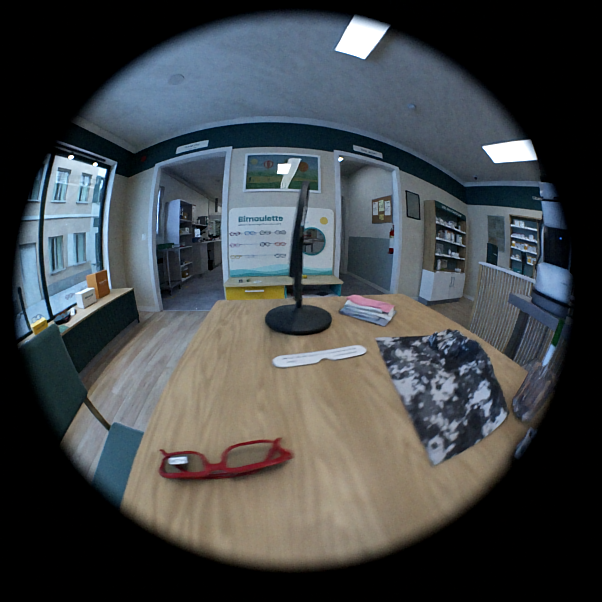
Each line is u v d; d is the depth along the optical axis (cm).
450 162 182.2
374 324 40.6
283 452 11.3
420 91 59.2
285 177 206.6
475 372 16.1
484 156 97.2
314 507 6.6
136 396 79.1
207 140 173.4
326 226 227.3
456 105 47.0
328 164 207.7
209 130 168.4
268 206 214.7
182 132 157.5
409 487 6.1
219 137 175.6
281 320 39.7
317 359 28.6
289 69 72.9
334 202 223.4
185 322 203.0
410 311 47.1
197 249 427.9
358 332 37.3
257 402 19.9
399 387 20.5
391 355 27.8
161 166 173.0
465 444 7.2
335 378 24.4
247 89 102.3
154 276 213.7
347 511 5.6
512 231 131.8
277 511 6.1
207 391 20.6
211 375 23.8
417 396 17.9
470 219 251.7
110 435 18.2
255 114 161.0
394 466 9.4
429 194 234.5
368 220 368.5
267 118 172.3
